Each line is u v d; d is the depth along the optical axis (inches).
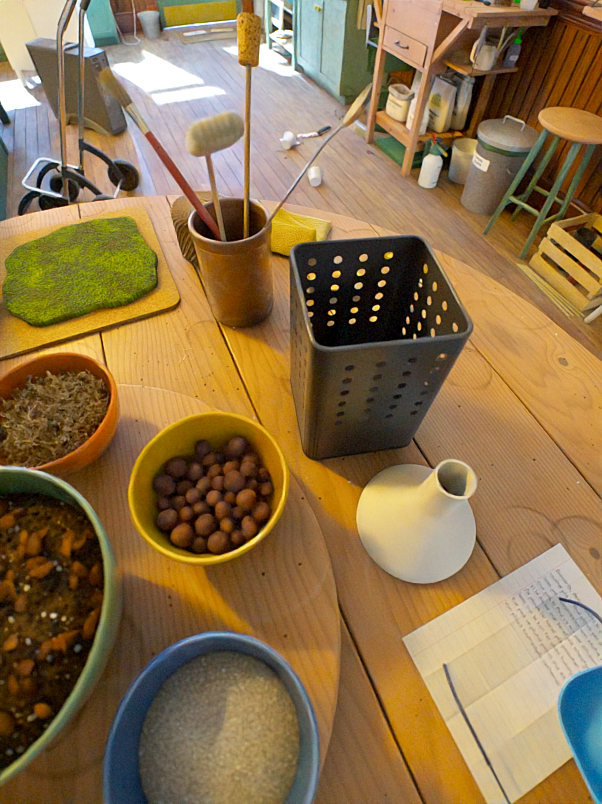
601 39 63.91
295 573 12.05
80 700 7.45
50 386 12.69
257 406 16.91
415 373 11.41
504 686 11.55
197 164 97.30
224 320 19.03
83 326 18.91
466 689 11.51
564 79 72.23
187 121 111.19
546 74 75.37
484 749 10.70
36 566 8.78
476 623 12.50
